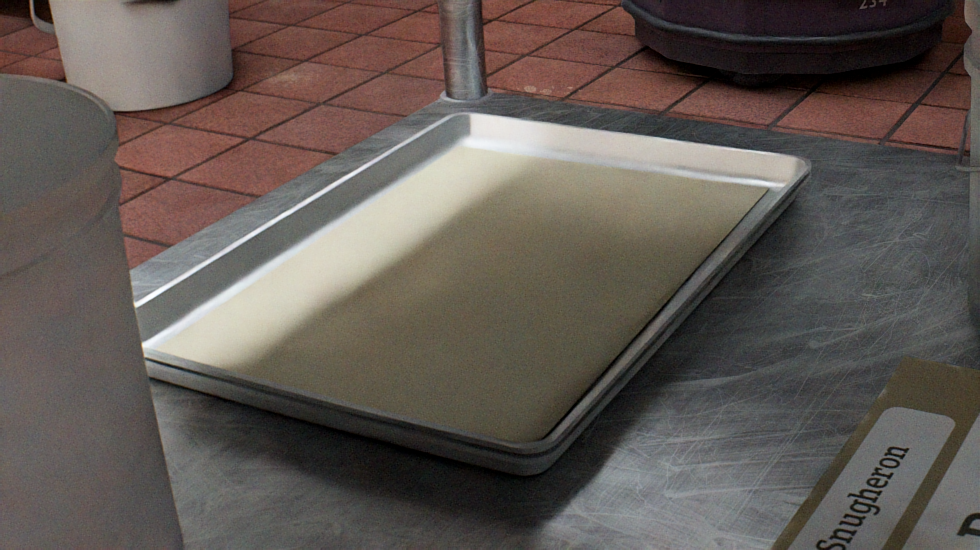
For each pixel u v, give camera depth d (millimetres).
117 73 1881
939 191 1142
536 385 818
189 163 1733
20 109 601
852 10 2023
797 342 898
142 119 1889
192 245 999
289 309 893
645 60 2192
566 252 995
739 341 897
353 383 808
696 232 1033
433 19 2391
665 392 834
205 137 1823
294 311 891
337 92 2015
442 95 1329
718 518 712
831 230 1066
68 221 528
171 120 1886
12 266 498
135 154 1755
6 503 511
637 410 813
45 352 519
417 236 1011
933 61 2216
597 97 2021
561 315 903
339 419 760
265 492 710
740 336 904
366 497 713
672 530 701
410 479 732
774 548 588
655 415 808
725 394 834
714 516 714
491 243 1005
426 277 948
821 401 829
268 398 765
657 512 716
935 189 1146
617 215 1059
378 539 678
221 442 753
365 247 990
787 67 2038
